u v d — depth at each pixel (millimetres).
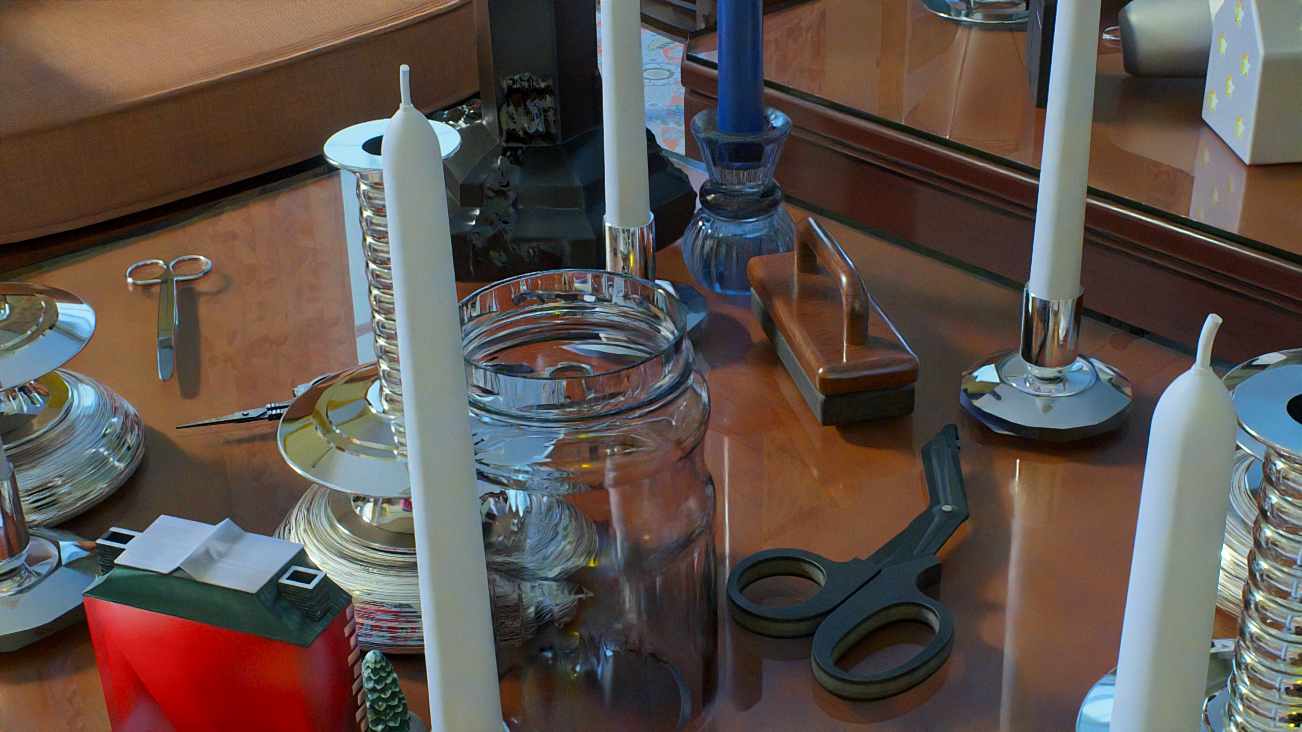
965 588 742
